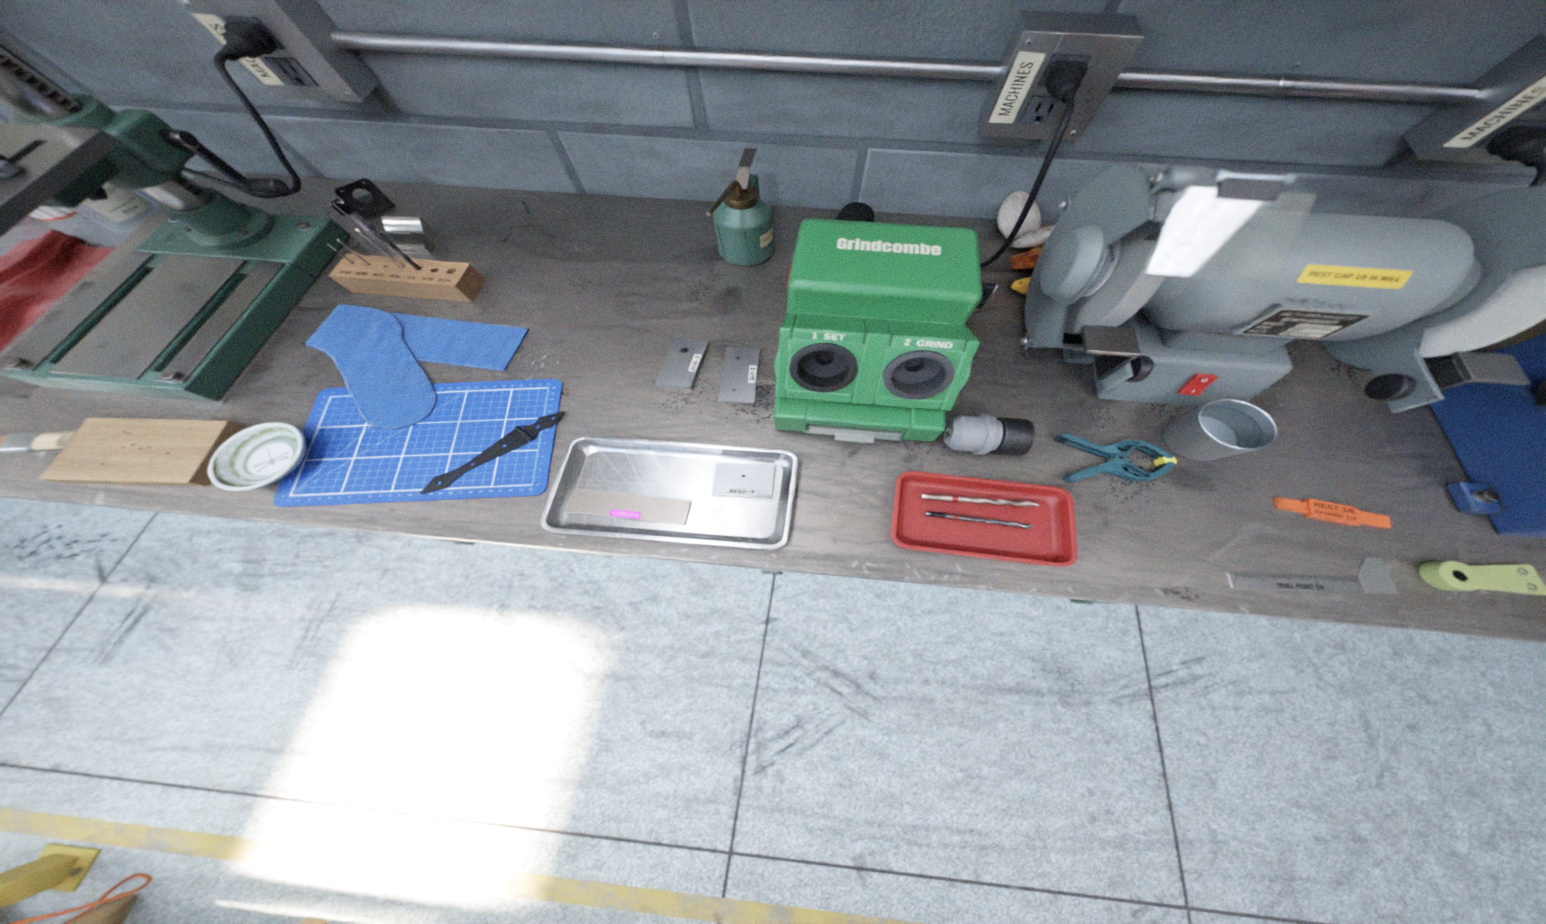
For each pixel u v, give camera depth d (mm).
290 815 1066
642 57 496
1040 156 581
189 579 1299
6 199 383
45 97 439
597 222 665
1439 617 430
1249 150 548
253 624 1247
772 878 1017
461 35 508
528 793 1084
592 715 1153
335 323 576
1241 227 366
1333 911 991
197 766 1108
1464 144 478
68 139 418
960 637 1230
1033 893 1005
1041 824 1057
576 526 465
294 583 1294
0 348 624
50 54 572
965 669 1196
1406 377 403
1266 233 356
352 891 1008
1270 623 1244
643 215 672
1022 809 1069
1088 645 1221
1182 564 452
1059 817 1062
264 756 1116
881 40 475
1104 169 589
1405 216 613
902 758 1113
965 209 667
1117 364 411
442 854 1035
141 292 561
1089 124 536
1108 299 394
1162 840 1044
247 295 558
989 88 506
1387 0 410
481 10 483
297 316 590
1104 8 435
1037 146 569
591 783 1092
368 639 1230
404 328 577
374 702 1166
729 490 472
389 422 515
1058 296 427
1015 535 463
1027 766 1105
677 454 501
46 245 689
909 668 1198
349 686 1182
